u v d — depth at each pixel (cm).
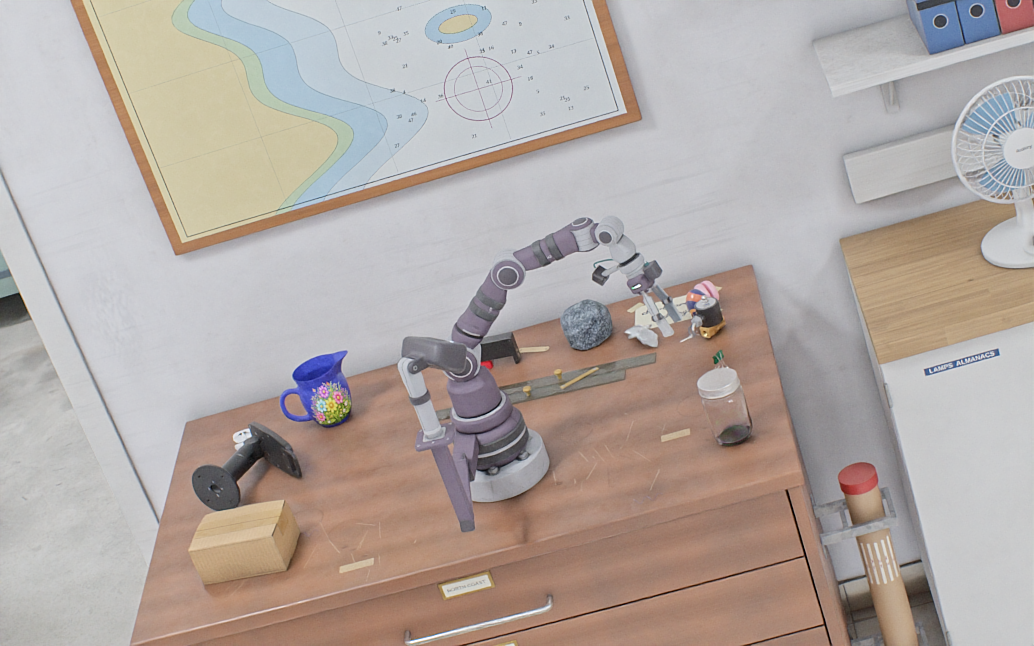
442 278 423.3
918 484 392.9
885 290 394.2
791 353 431.4
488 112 404.6
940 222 410.9
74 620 558.8
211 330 428.4
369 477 392.9
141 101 403.1
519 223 417.8
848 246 414.1
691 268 422.5
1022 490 393.8
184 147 407.5
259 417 427.9
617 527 355.5
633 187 414.3
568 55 399.3
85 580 575.9
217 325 427.9
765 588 363.8
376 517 379.4
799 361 432.3
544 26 396.6
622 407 386.8
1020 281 381.4
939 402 384.8
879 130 408.9
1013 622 407.9
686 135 409.3
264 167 409.6
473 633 367.9
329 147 407.7
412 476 388.3
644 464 367.3
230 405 436.5
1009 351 380.0
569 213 416.8
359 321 427.6
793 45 400.8
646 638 368.5
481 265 422.0
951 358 380.6
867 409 437.6
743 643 369.2
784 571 362.2
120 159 411.0
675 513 354.2
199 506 403.0
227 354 431.0
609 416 385.4
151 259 421.0
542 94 402.9
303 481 399.2
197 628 365.1
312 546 377.4
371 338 429.4
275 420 424.6
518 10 395.2
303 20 395.8
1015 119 390.5
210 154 408.2
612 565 361.4
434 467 388.7
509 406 370.7
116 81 401.1
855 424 439.2
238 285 423.8
